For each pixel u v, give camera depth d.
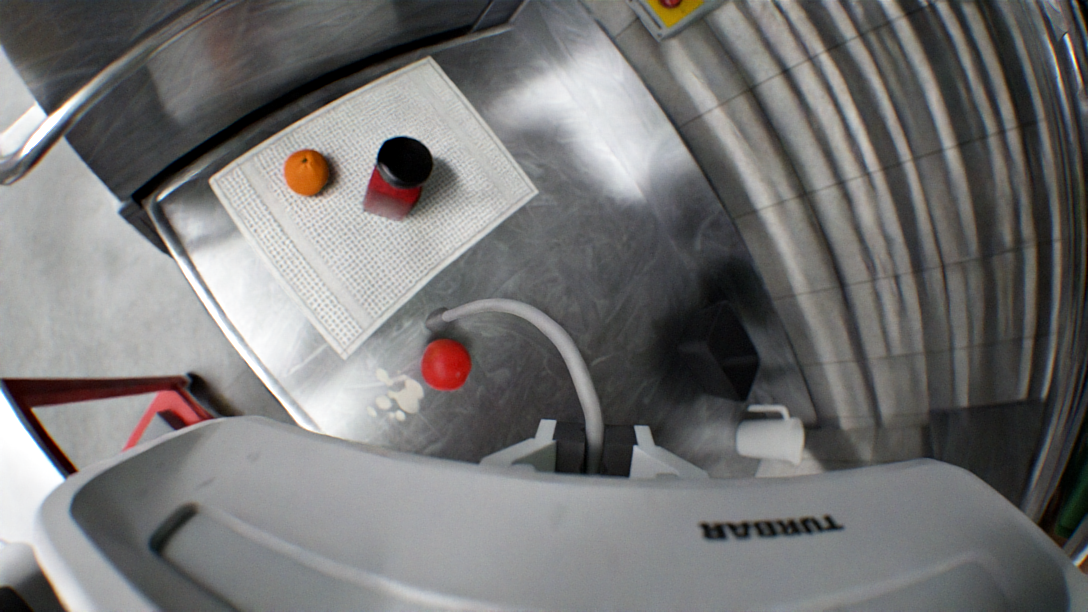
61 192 0.572
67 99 0.100
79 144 0.152
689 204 0.705
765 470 0.885
